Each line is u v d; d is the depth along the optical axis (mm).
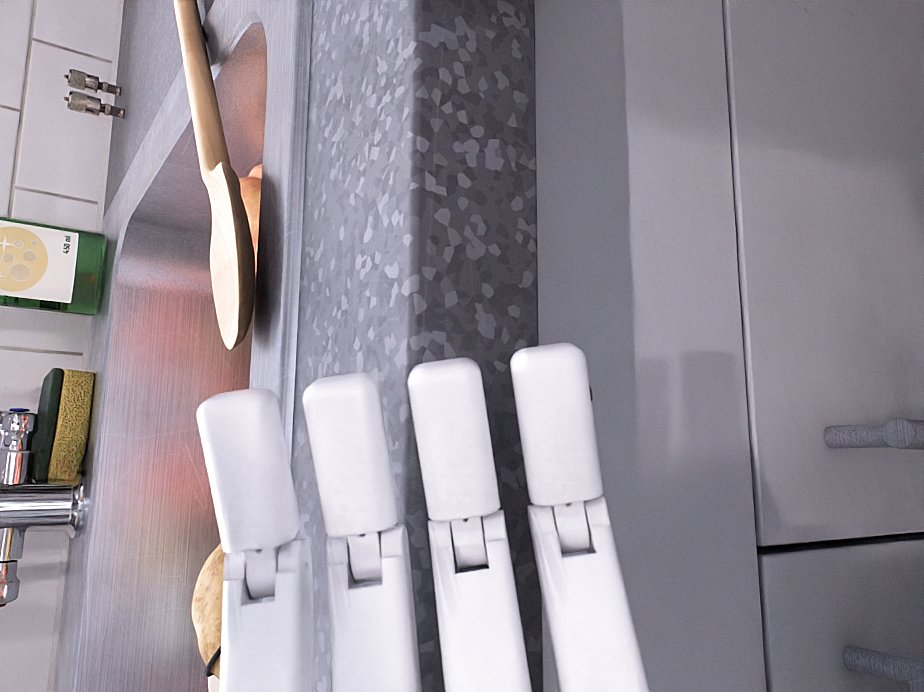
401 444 154
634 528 242
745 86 321
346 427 130
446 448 131
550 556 130
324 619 177
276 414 135
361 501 132
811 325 324
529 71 188
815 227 339
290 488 137
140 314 573
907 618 335
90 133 696
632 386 252
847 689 299
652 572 244
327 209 205
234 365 605
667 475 255
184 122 395
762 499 285
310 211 216
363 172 186
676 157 285
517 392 132
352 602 129
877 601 322
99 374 569
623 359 251
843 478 321
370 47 191
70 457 568
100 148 699
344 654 125
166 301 585
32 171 663
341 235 194
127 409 558
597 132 260
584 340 241
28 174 661
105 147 701
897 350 368
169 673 546
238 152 424
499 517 137
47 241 574
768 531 284
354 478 131
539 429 130
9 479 540
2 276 555
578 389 130
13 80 665
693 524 259
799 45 355
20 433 549
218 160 280
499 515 137
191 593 562
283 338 215
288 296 217
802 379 314
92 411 581
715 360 281
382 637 126
